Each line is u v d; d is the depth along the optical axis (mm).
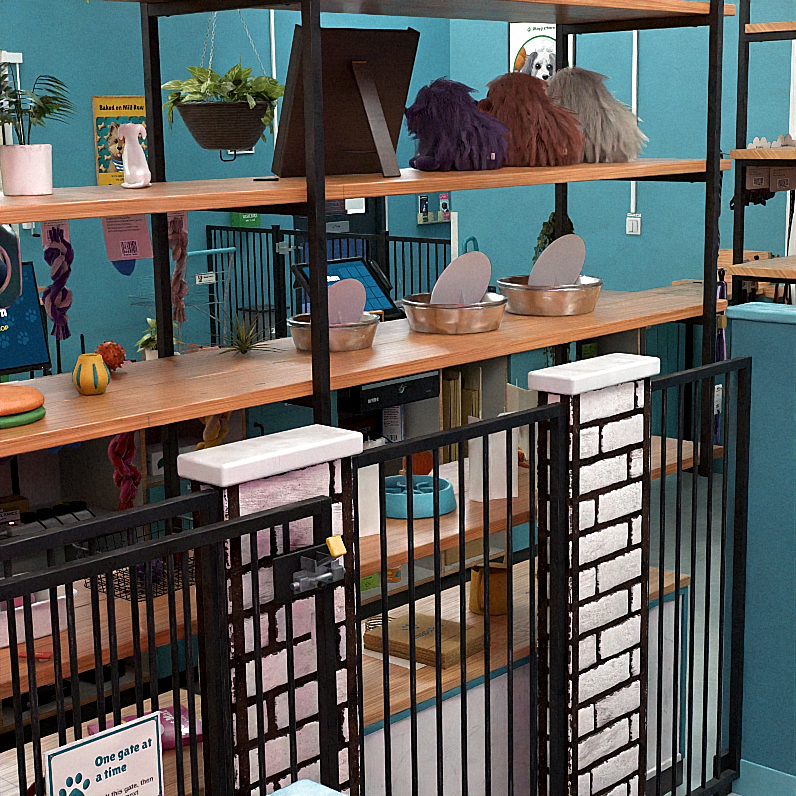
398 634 3330
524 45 7855
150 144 2980
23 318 4328
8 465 4562
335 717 2608
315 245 2691
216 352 3102
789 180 4866
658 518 6502
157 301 3043
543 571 3222
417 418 5428
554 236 4072
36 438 2329
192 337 10194
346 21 10903
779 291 6938
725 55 7053
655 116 7372
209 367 2917
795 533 3644
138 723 2288
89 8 9282
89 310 9548
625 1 3330
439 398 5339
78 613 2659
